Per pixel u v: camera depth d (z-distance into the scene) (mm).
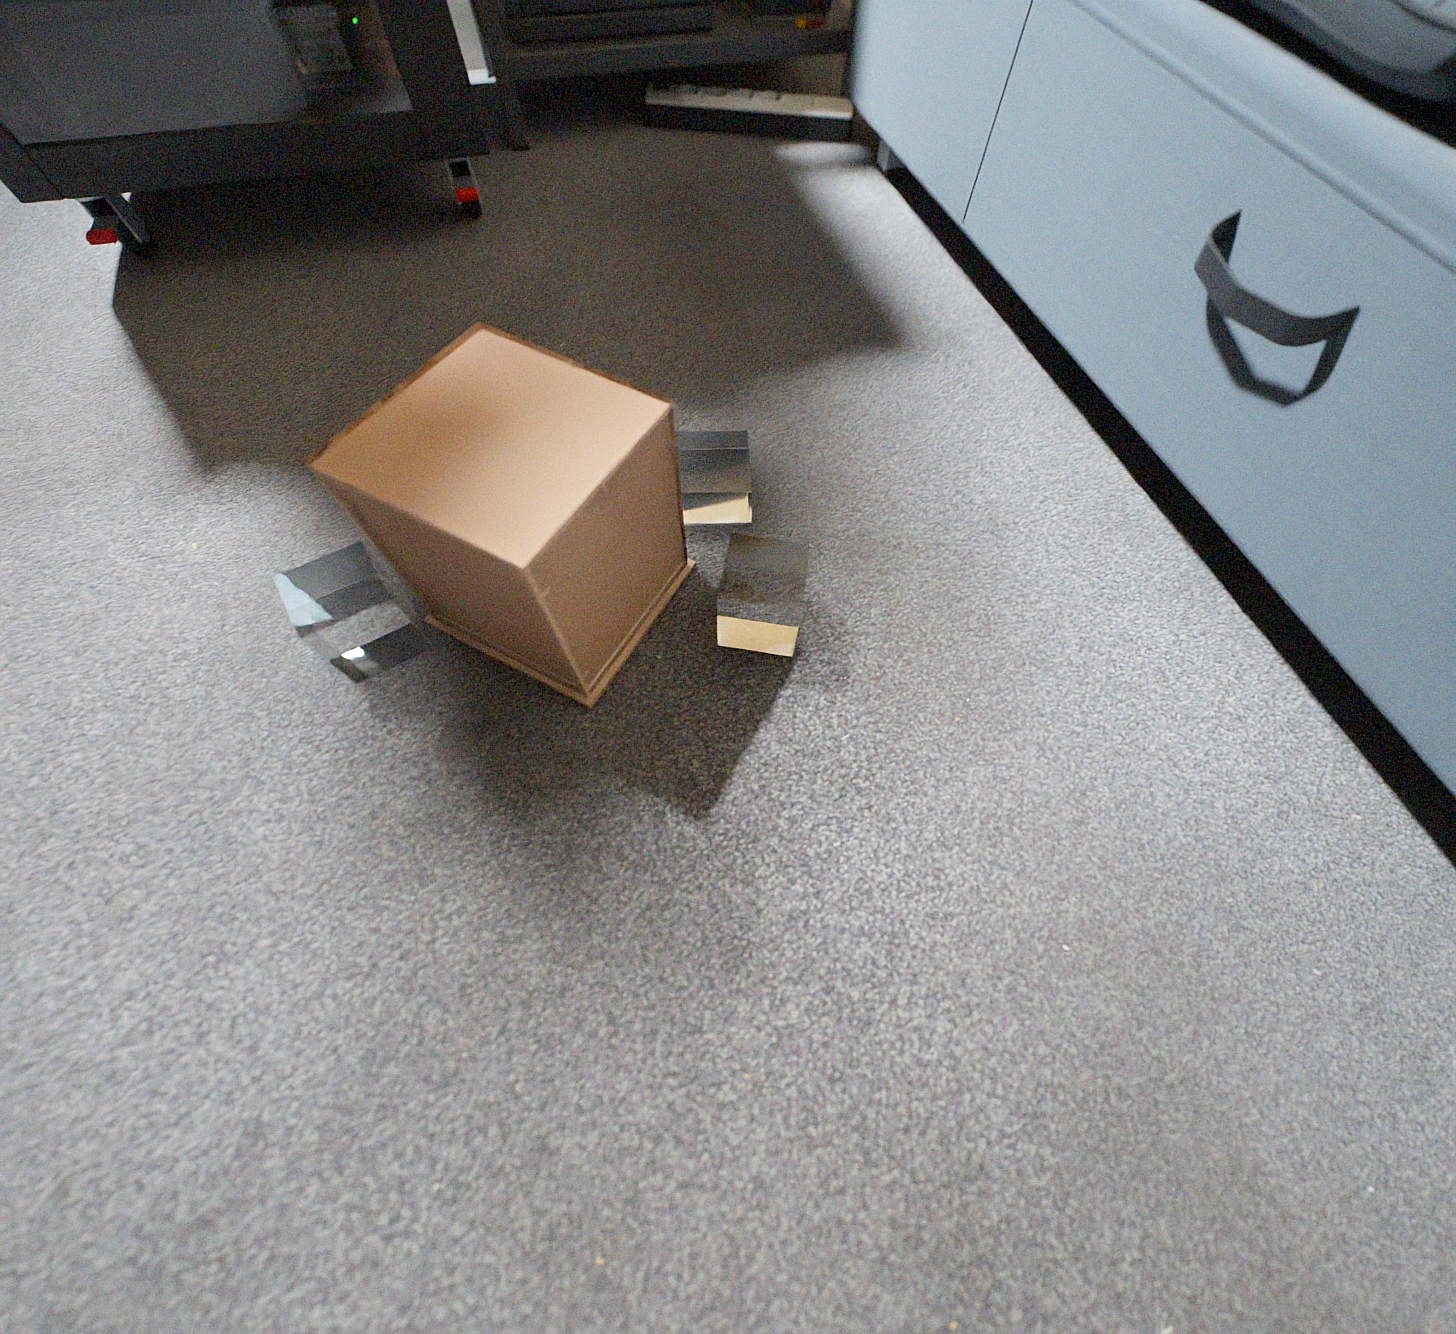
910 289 891
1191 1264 407
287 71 718
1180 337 579
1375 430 460
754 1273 395
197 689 559
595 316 830
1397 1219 423
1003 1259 404
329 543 640
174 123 720
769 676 592
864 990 472
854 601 637
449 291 840
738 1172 418
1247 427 545
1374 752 585
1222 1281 404
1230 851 535
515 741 551
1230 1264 408
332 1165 410
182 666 569
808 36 1010
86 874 484
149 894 480
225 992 452
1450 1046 473
